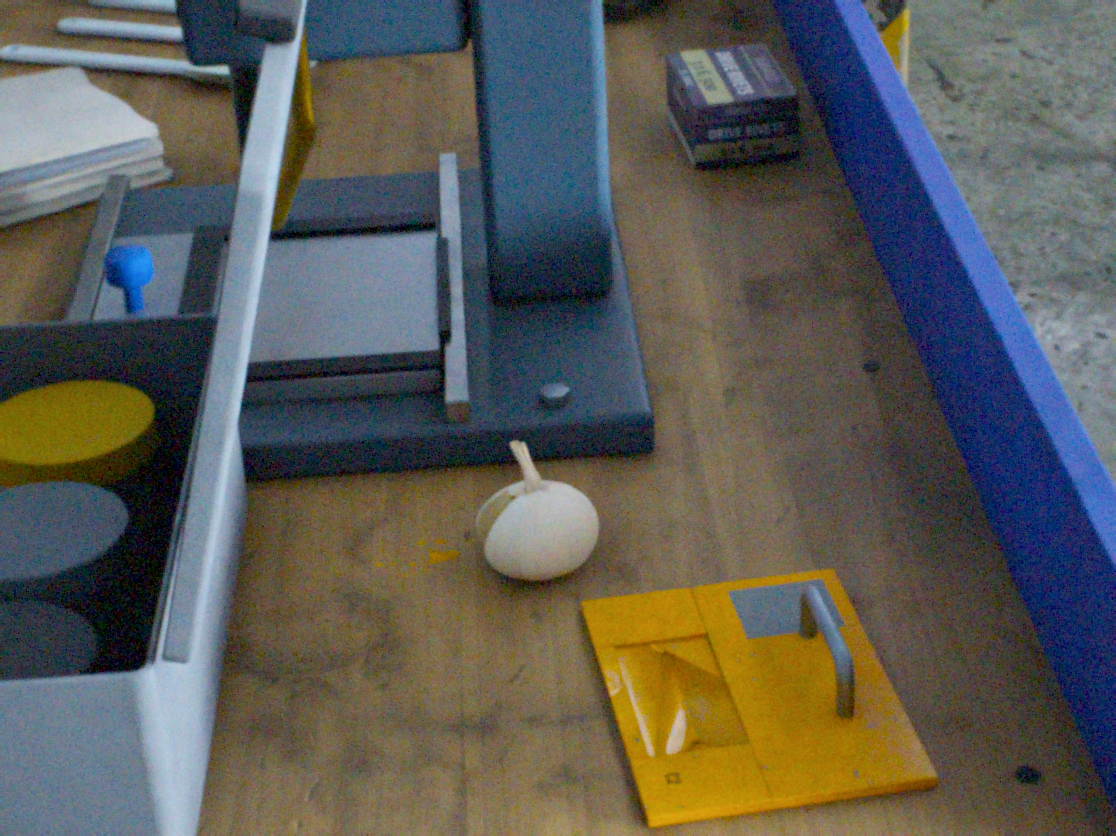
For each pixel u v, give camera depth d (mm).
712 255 1383
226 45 1200
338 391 1190
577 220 1256
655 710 982
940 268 1178
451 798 941
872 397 1220
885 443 1177
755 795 926
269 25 847
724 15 1754
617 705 983
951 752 953
